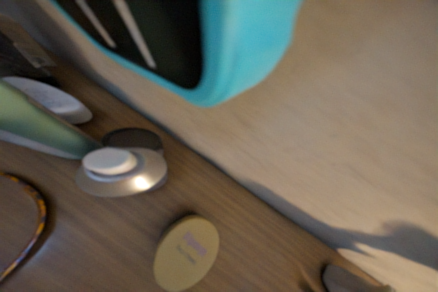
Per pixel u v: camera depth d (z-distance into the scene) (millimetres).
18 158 108
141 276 100
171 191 151
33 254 84
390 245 123
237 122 103
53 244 90
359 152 70
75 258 91
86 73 196
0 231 84
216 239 103
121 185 56
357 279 160
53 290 80
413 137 53
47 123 76
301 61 53
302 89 61
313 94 60
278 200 184
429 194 68
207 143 162
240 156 143
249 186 203
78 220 103
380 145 62
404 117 50
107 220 111
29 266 81
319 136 75
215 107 103
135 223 118
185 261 86
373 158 68
